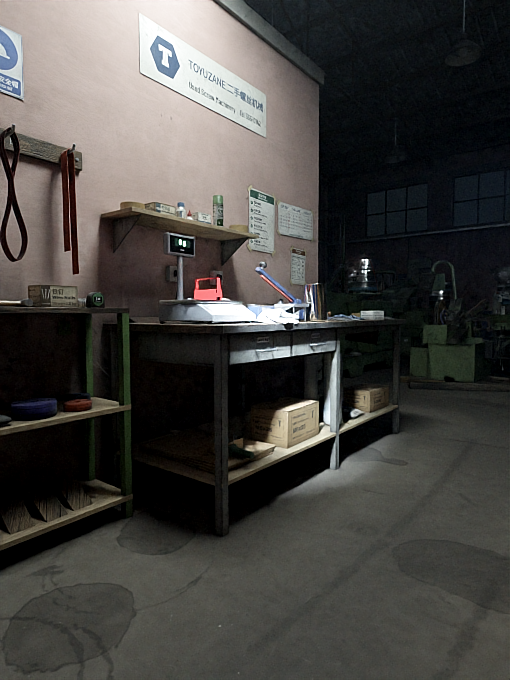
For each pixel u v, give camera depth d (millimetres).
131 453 1954
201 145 2680
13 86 1825
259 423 2316
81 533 1813
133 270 2323
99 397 2189
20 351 1884
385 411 3095
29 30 1871
